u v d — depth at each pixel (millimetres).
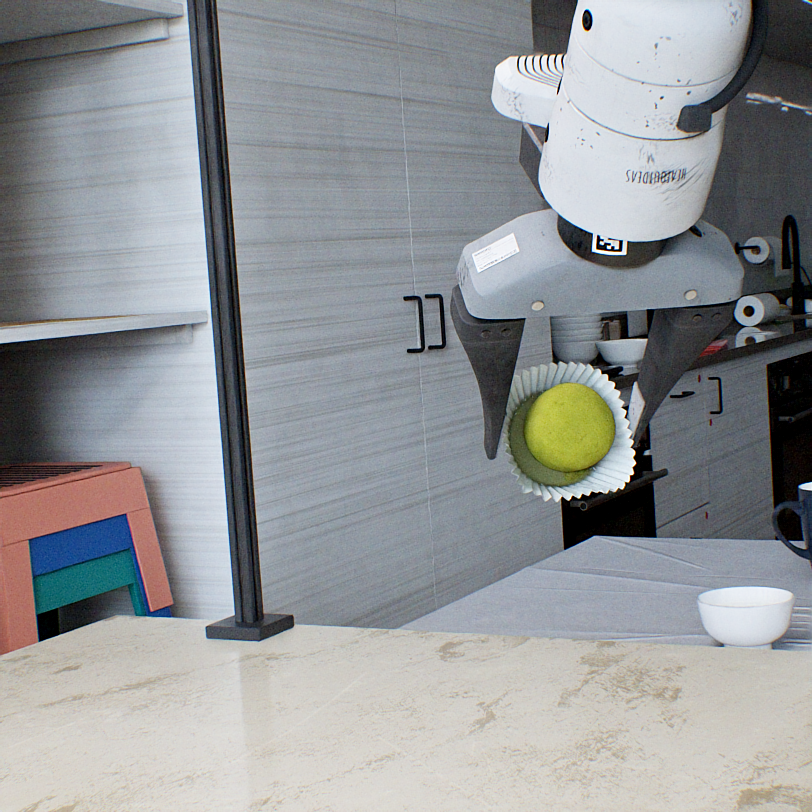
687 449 4362
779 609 1736
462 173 3174
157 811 1009
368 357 2841
